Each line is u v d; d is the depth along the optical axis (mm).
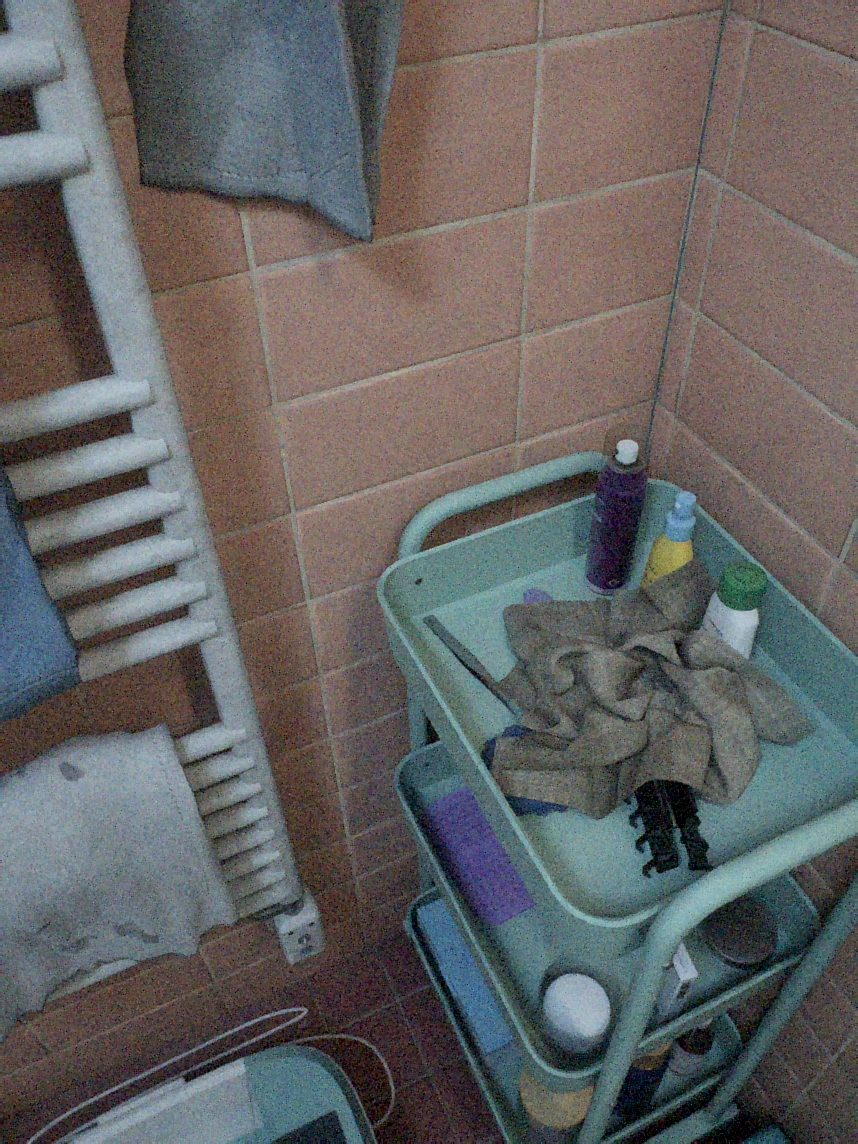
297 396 668
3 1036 792
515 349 726
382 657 906
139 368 508
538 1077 793
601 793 680
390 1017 1264
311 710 912
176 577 627
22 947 756
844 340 613
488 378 734
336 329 645
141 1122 1041
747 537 776
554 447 818
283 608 804
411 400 714
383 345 671
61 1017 1084
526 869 613
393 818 1121
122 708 796
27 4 382
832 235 595
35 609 538
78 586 580
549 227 667
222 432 659
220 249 573
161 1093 1061
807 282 627
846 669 693
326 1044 1242
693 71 635
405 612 803
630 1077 972
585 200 666
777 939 856
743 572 666
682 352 777
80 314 563
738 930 862
